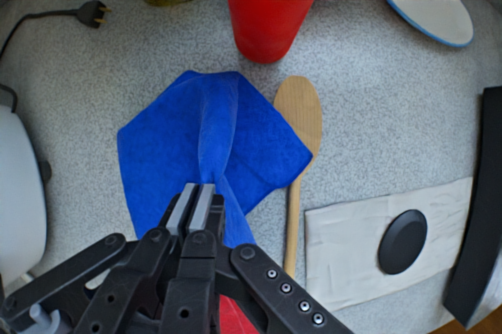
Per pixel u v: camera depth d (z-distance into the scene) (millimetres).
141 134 159
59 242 197
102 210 190
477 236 180
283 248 202
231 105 130
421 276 218
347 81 177
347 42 170
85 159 180
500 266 141
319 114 174
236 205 161
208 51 169
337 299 214
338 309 218
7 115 127
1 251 99
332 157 188
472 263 182
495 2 139
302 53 172
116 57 165
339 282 209
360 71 175
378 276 212
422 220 193
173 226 79
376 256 207
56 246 198
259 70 174
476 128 188
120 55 165
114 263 62
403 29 167
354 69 175
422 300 231
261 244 201
